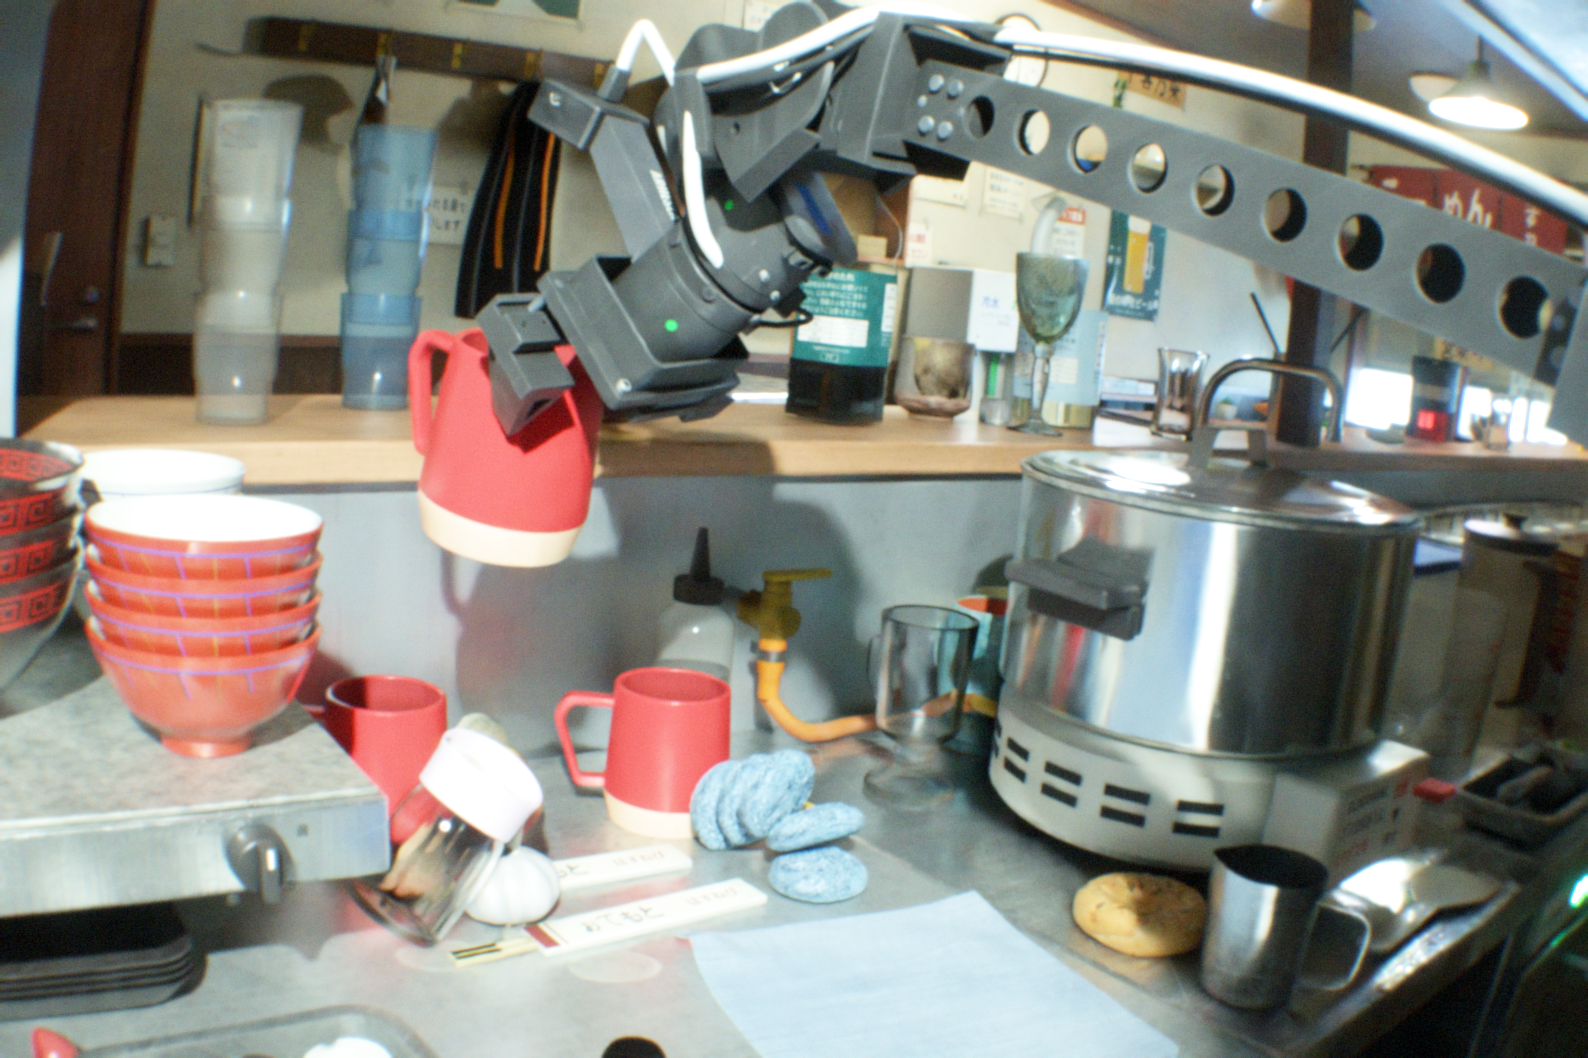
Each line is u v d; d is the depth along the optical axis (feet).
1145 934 2.503
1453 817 3.384
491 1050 1.985
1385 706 2.888
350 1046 1.741
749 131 1.696
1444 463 6.316
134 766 1.870
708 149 1.765
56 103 8.447
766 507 3.697
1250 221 1.183
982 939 2.540
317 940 2.242
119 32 8.632
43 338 3.717
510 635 3.270
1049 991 2.360
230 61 9.277
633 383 1.898
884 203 13.497
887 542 4.006
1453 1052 3.156
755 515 3.678
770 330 13.104
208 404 3.295
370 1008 1.855
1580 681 4.744
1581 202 1.008
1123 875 2.715
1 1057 1.630
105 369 9.168
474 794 2.236
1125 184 1.306
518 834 2.421
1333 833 2.618
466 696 3.221
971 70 1.481
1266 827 2.747
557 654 3.366
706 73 1.709
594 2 11.174
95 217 8.866
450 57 10.397
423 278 10.753
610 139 1.991
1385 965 2.488
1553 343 0.936
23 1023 1.739
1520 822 3.166
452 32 10.415
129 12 8.641
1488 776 3.508
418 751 2.628
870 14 1.531
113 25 8.585
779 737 3.711
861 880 2.714
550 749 3.403
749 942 2.469
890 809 3.248
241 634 1.845
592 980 2.264
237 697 1.876
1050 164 1.389
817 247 1.805
